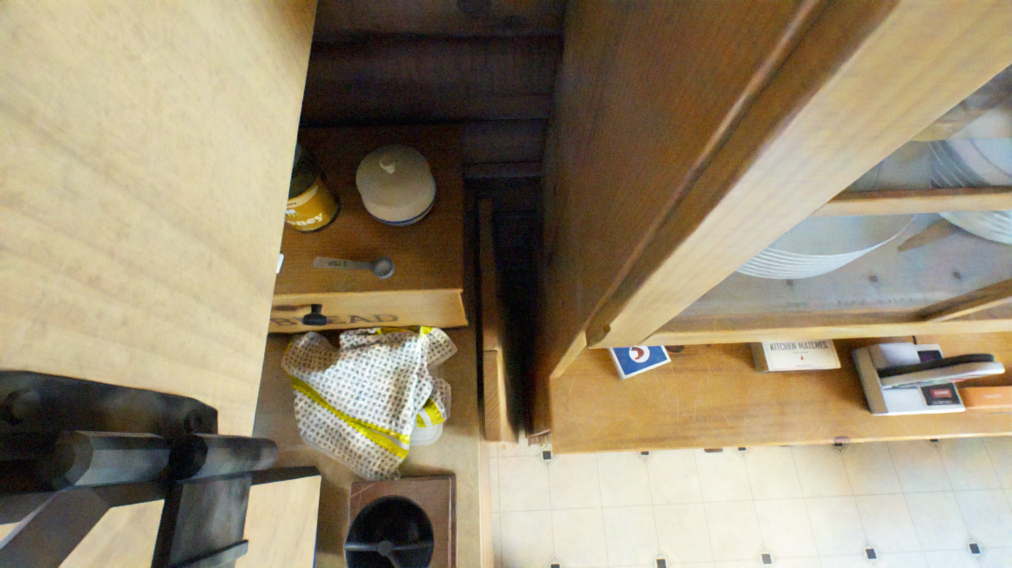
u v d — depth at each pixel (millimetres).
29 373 76
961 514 1436
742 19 149
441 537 534
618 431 729
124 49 101
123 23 101
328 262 546
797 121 135
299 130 623
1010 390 735
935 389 716
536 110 639
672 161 210
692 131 188
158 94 111
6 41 76
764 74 142
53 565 58
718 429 731
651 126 235
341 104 613
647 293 286
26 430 75
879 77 119
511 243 1055
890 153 153
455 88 591
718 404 745
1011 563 1387
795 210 188
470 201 813
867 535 1415
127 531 69
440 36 536
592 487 1465
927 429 731
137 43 105
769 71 140
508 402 897
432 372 696
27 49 79
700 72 179
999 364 584
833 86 122
